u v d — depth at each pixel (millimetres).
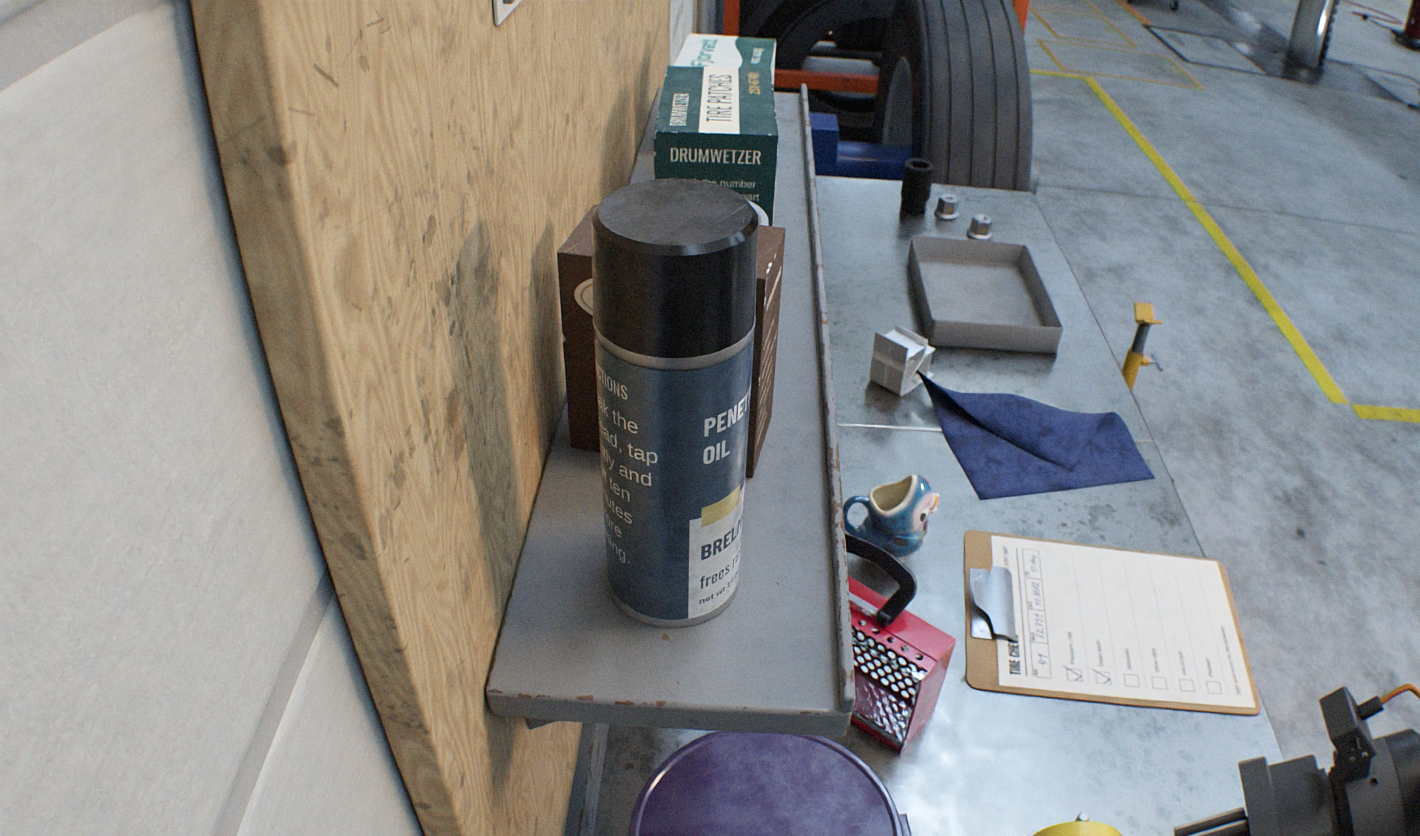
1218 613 1017
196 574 228
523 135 467
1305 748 1895
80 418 177
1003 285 1578
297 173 226
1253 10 8098
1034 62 5758
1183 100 5434
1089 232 3833
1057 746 886
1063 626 1002
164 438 211
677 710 442
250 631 258
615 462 426
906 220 1758
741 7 3468
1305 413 2899
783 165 929
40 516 164
